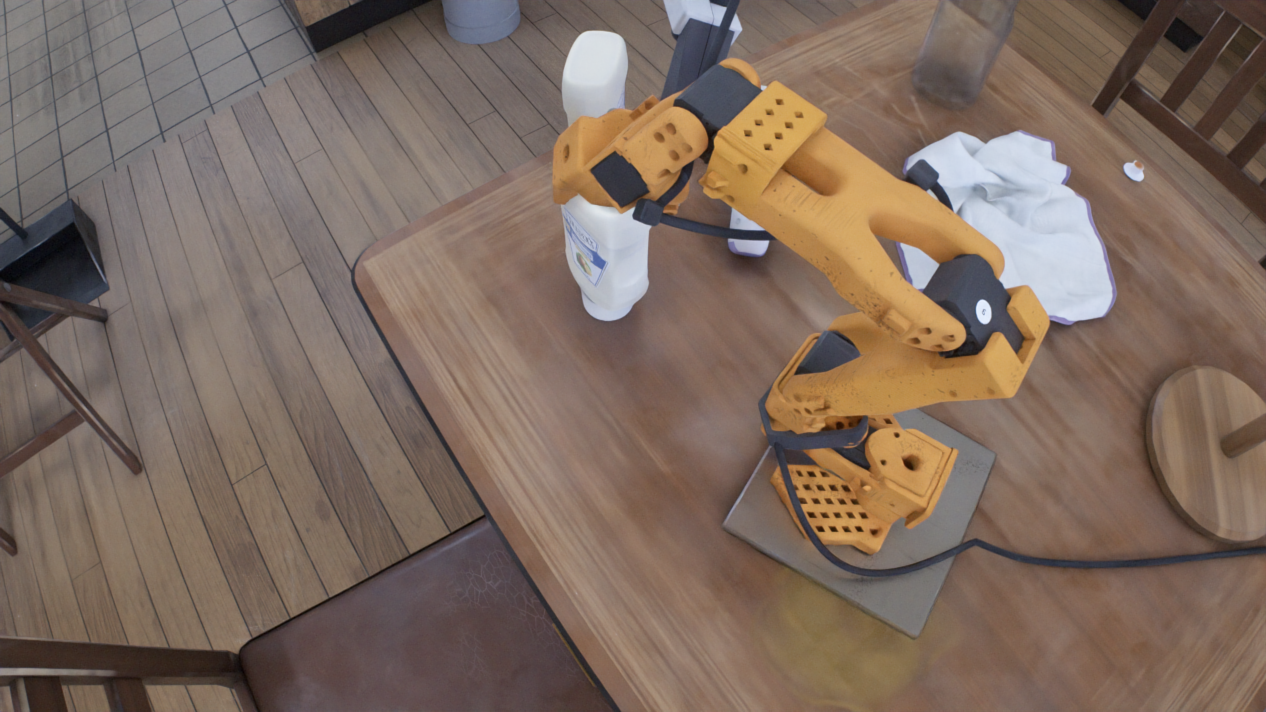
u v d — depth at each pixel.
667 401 0.523
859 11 0.749
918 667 0.434
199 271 1.466
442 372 0.532
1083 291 0.565
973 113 0.676
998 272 0.284
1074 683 0.423
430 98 1.714
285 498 1.230
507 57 1.787
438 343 0.544
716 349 0.544
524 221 0.600
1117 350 0.548
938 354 0.295
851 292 0.282
